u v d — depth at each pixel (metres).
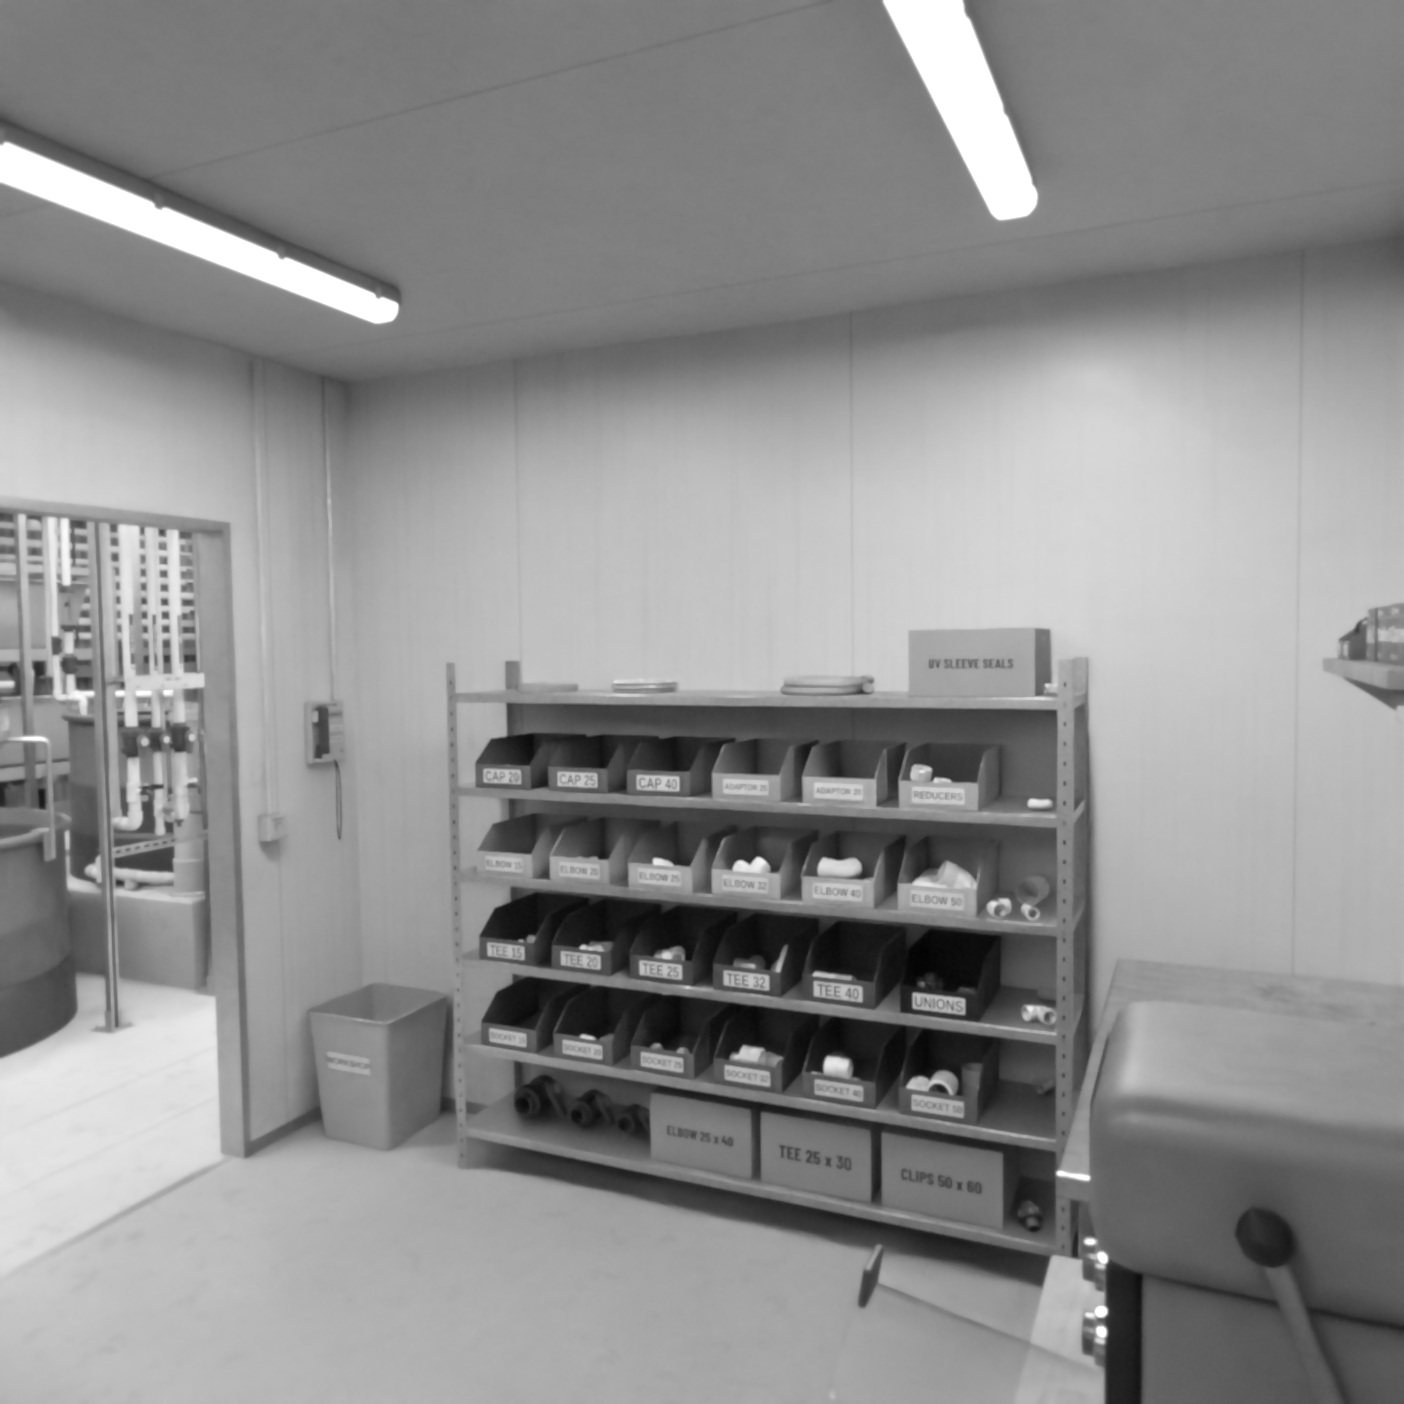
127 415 3.343
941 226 2.685
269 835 3.798
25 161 2.121
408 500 4.091
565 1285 3.000
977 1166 3.005
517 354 3.810
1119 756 3.123
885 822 3.410
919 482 3.315
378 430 4.131
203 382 3.594
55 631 6.511
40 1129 4.025
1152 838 3.098
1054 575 3.170
